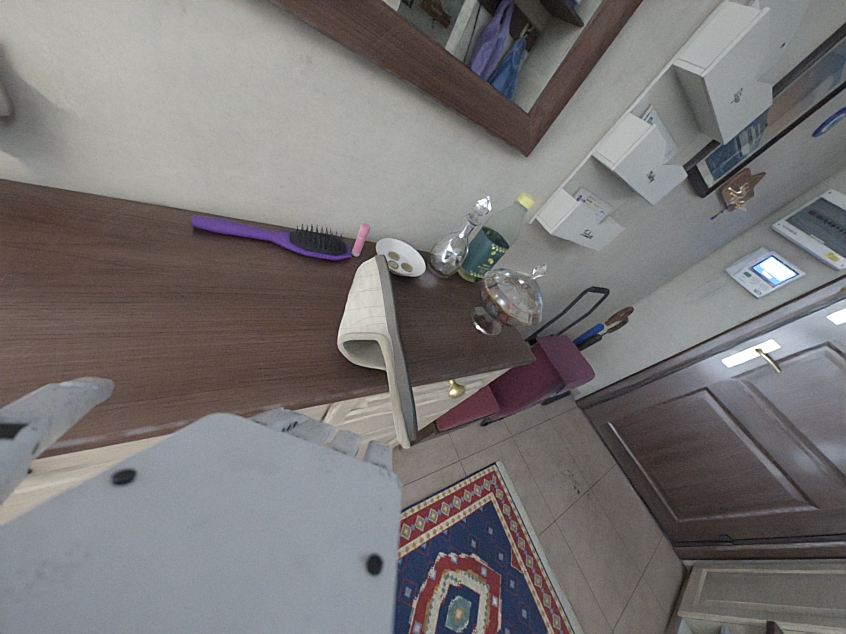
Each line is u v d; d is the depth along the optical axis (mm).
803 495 1312
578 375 1214
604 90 467
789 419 1345
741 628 1162
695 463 1634
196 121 312
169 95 287
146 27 246
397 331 302
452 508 1202
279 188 408
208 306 305
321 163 401
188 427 88
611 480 1826
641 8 381
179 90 287
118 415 215
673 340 1711
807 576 1215
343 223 500
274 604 51
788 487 1349
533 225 717
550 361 1193
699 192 864
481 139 462
